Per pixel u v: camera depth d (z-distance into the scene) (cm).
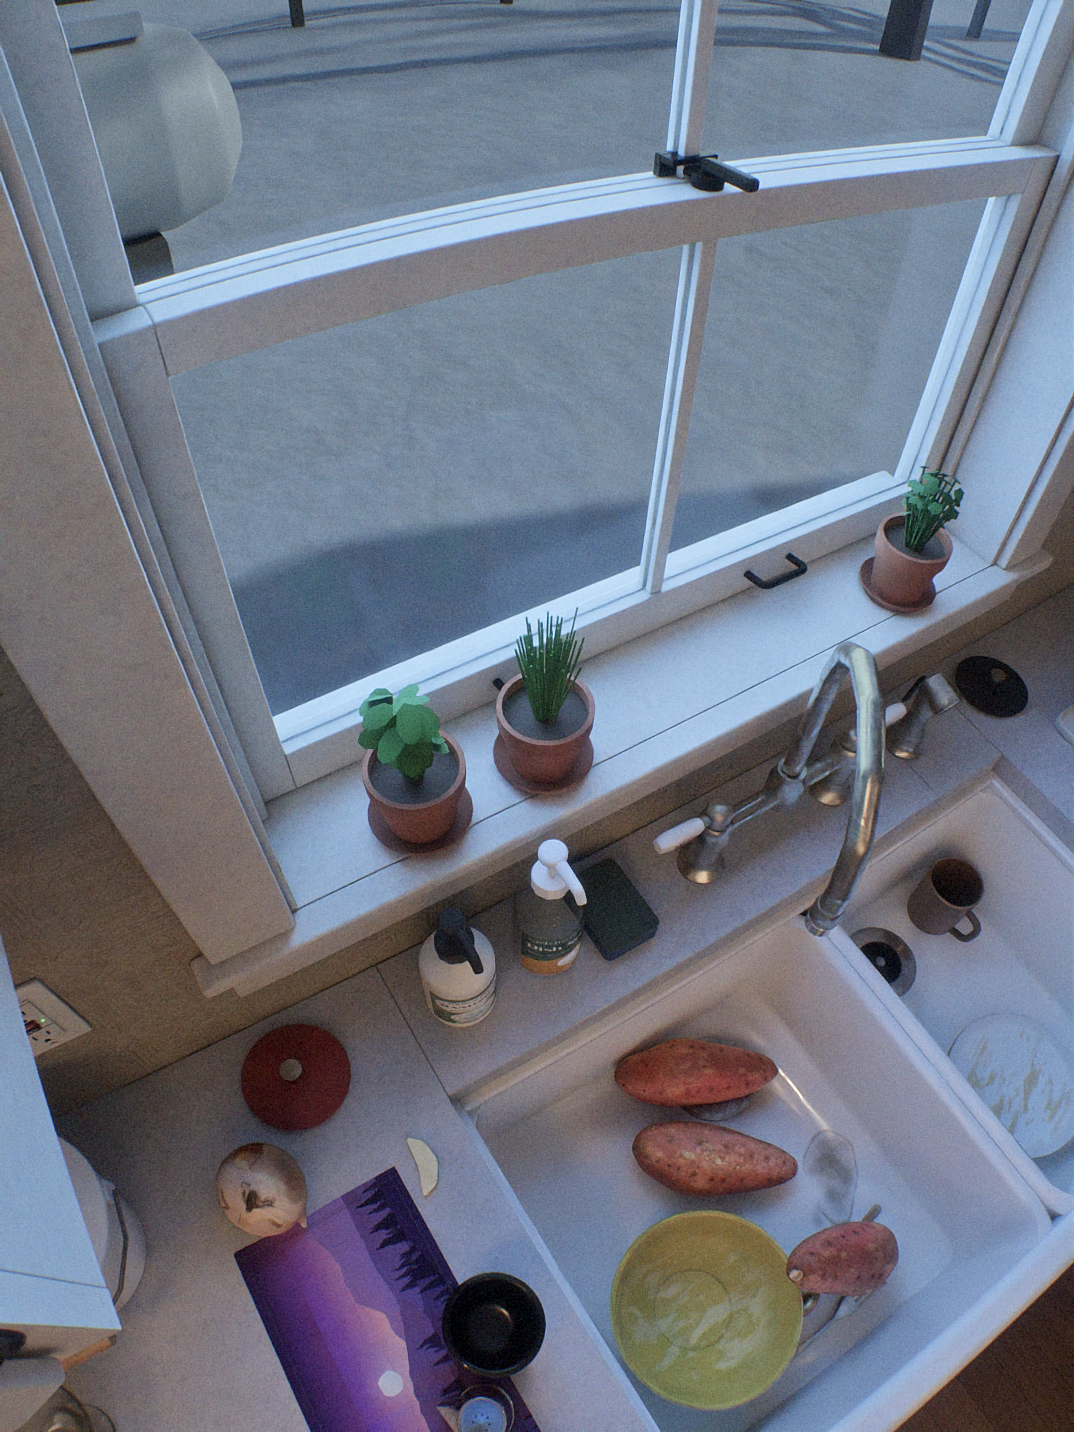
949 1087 87.8
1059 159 72.8
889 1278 93.0
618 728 87.9
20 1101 35.3
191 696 49.8
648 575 90.2
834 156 66.4
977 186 70.8
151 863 58.2
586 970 91.4
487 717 88.6
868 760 63.7
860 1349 85.0
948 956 119.1
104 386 45.2
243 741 74.5
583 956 92.3
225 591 62.3
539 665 71.7
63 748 49.3
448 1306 63.1
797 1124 105.2
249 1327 69.2
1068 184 74.2
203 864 61.4
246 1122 80.8
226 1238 73.9
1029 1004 114.1
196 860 60.6
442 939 78.3
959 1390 133.3
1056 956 111.2
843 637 96.0
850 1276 83.4
